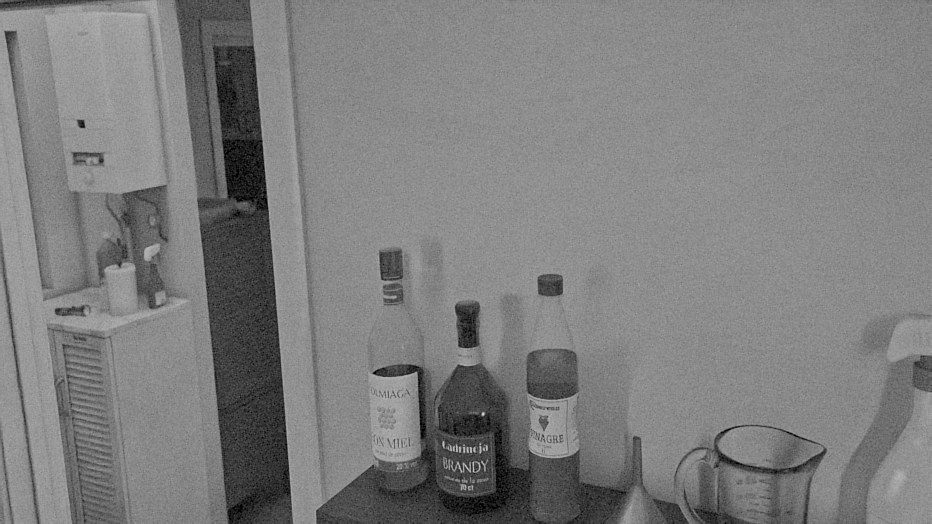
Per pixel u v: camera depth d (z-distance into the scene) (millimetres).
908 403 927
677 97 987
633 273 1052
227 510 3964
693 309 1023
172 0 3438
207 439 3732
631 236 1045
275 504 4280
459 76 1122
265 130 1286
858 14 884
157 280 3472
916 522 826
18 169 1795
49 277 3737
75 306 3574
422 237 1198
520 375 1159
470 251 1163
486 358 1182
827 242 937
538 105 1074
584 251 1079
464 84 1121
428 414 1249
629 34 1001
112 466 3356
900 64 874
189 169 3556
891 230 904
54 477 1909
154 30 3401
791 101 928
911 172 886
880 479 853
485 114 1113
